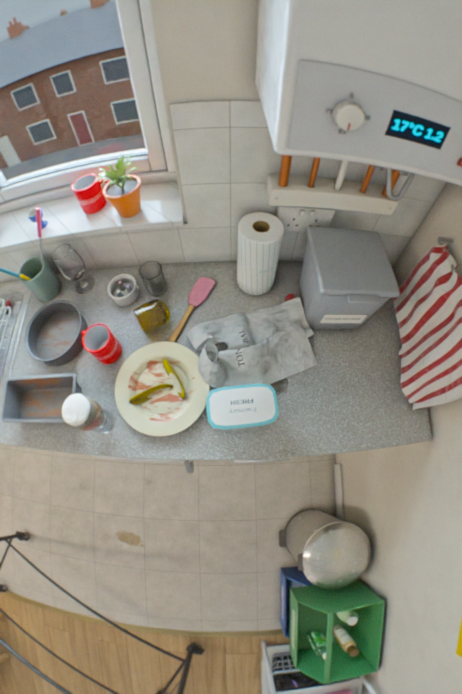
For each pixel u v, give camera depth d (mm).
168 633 1129
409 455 813
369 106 224
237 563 1310
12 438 693
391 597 736
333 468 1500
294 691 673
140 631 1127
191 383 746
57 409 728
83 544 1327
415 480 760
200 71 382
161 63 360
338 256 645
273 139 292
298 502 1435
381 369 766
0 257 788
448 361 568
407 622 596
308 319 780
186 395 740
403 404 725
